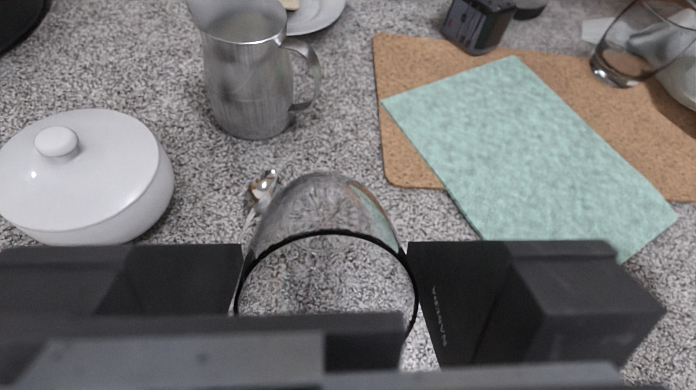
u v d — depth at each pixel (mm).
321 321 54
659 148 391
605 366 56
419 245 145
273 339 51
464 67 406
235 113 282
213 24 267
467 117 361
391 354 57
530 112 380
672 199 355
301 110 300
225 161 299
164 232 261
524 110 380
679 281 313
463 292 99
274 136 320
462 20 402
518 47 452
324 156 318
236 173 295
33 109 294
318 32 403
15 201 194
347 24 419
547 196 327
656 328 286
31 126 220
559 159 352
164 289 83
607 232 322
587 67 446
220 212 275
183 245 95
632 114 413
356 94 363
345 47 397
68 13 355
